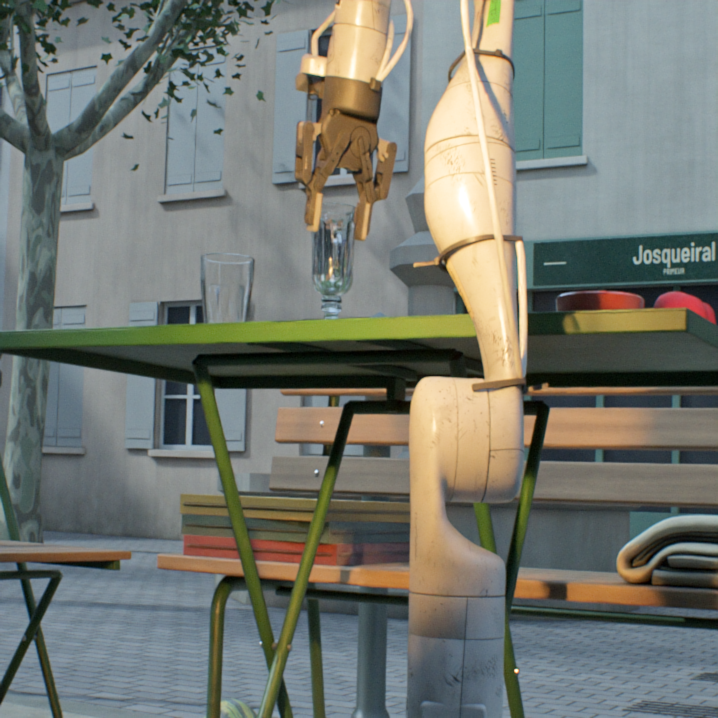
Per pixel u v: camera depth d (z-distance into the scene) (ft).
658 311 4.397
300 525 7.672
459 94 4.184
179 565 8.037
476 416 3.940
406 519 8.414
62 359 6.384
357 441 9.035
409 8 5.385
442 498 3.926
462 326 4.743
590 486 8.162
